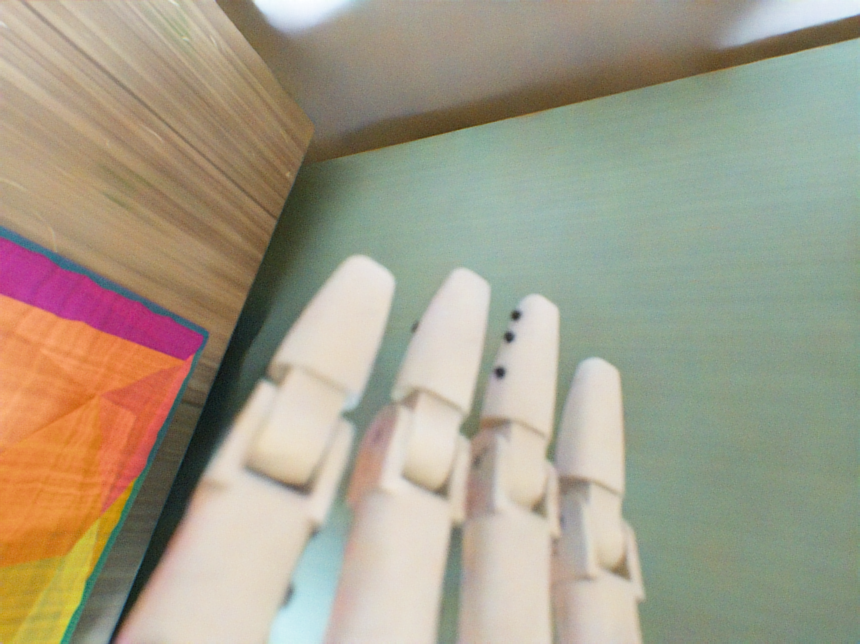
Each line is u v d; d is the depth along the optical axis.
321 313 0.063
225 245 0.246
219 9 0.246
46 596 0.169
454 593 0.170
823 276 0.166
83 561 0.180
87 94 0.186
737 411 0.158
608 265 0.206
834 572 0.130
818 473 0.142
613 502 0.083
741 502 0.146
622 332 0.189
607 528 0.078
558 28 0.264
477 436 0.081
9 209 0.162
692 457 0.158
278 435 0.053
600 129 0.245
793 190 0.186
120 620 0.231
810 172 0.186
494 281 0.229
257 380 0.270
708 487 0.152
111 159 0.194
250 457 0.052
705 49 0.260
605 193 0.225
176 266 0.220
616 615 0.067
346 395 0.061
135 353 0.200
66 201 0.179
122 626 0.229
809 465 0.143
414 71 0.308
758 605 0.134
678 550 0.148
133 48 0.203
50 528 0.171
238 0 0.284
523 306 0.096
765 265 0.177
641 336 0.185
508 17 0.263
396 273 0.261
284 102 0.289
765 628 0.131
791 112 0.202
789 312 0.166
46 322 0.171
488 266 0.235
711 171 0.205
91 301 0.185
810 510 0.138
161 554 0.240
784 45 0.250
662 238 0.201
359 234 0.292
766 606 0.133
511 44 0.278
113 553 0.192
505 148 0.271
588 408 0.091
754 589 0.136
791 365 0.158
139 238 0.204
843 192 0.177
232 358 0.289
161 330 0.211
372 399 0.228
